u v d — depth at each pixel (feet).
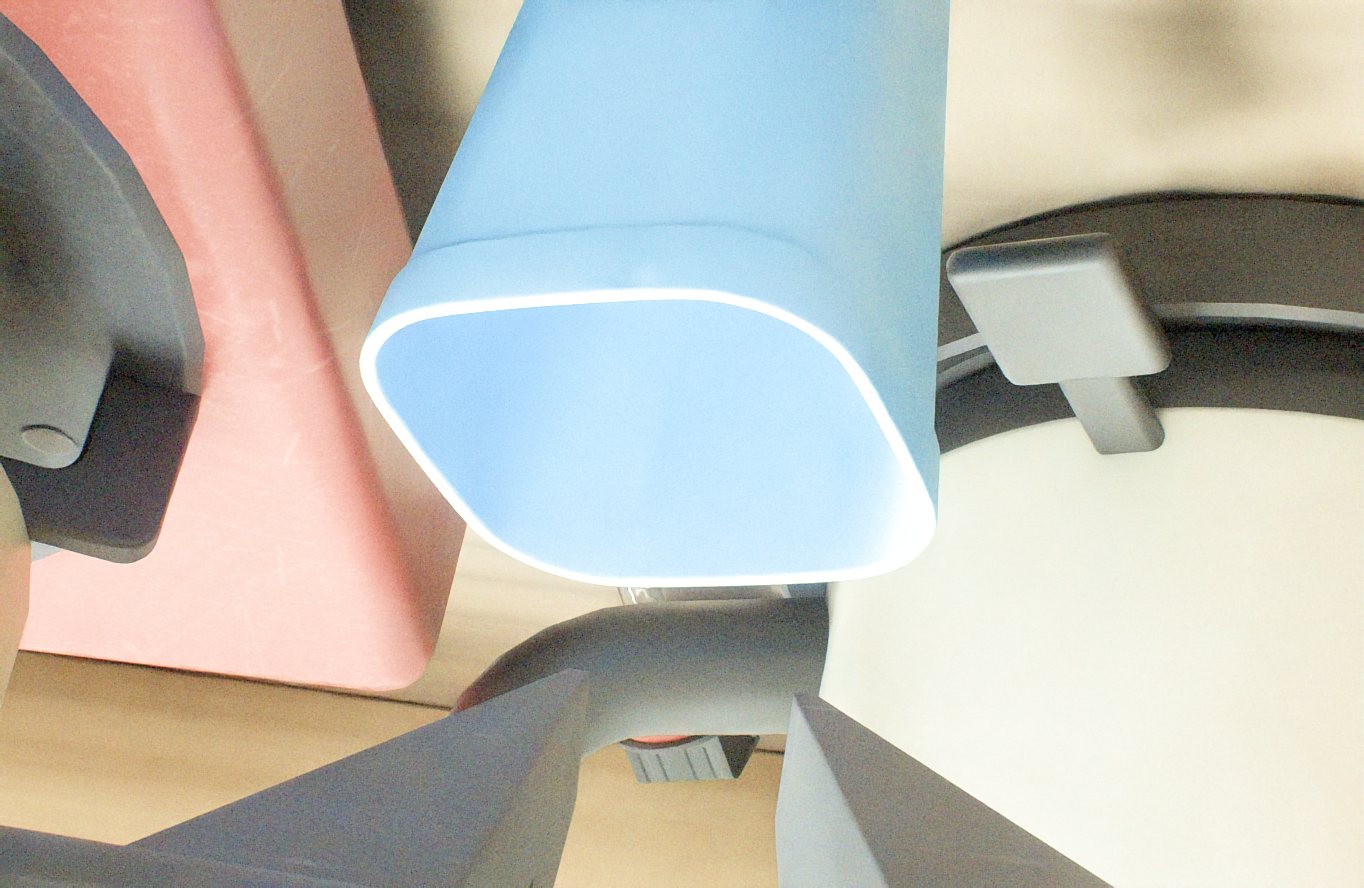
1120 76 1.392
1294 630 1.355
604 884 2.043
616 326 1.277
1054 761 1.363
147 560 1.540
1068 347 1.358
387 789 0.531
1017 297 1.333
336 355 1.383
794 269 1.046
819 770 0.591
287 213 1.287
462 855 0.499
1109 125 1.425
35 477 1.326
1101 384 1.381
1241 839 1.312
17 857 0.411
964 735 1.404
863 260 1.085
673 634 1.562
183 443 1.352
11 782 2.116
